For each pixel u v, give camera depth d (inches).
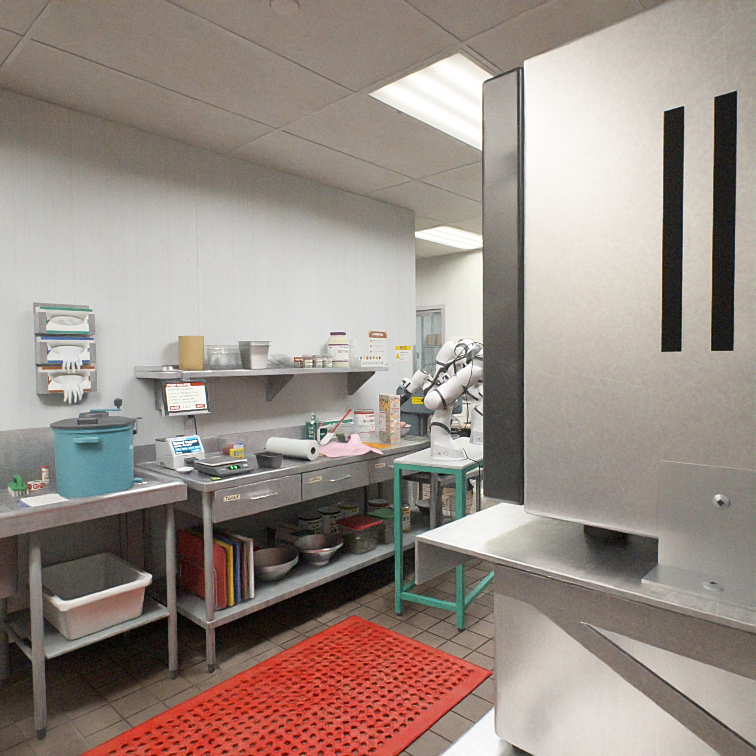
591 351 13.10
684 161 11.63
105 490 95.64
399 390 175.28
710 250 11.36
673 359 11.91
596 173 12.87
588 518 13.29
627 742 29.00
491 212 14.81
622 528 12.77
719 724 12.38
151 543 124.28
